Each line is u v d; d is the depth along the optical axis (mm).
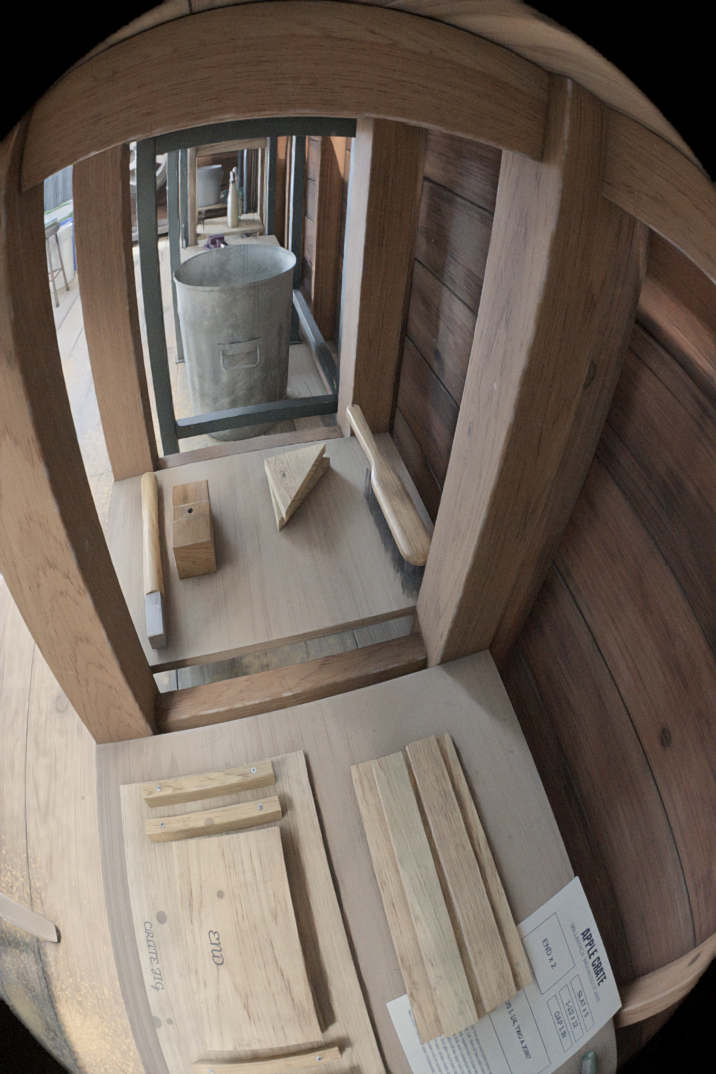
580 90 176
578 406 443
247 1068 278
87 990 459
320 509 772
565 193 246
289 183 1662
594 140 211
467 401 451
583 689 575
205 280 1216
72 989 447
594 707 551
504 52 177
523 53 171
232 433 1261
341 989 365
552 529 572
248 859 408
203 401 1210
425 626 644
